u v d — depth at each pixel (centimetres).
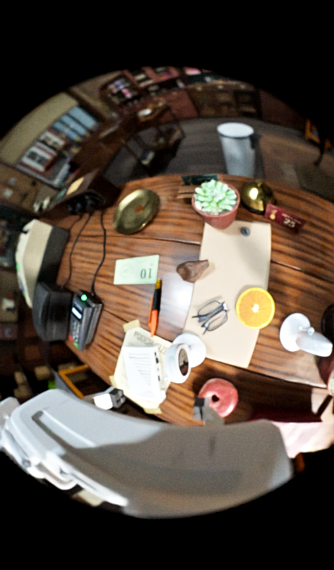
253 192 21.6
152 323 31.8
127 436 6.0
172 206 34.6
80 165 171.0
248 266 25.7
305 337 12.8
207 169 128.6
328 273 17.1
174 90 75.8
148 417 115.7
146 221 36.4
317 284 18.5
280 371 20.1
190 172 137.7
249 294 24.6
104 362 38.8
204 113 125.2
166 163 151.4
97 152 181.1
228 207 20.7
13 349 151.3
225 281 27.4
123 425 7.0
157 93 92.8
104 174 222.4
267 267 23.9
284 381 19.2
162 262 34.0
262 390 21.0
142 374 30.4
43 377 123.6
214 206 21.1
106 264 42.2
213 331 27.4
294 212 21.1
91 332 40.0
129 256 38.5
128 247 39.1
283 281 22.3
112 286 40.0
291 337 19.4
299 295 20.4
